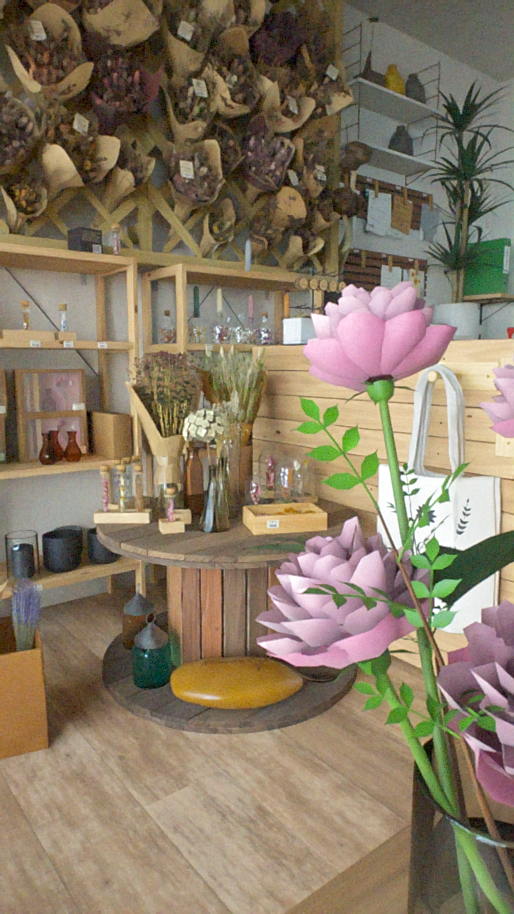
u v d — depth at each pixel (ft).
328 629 1.001
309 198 8.120
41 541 7.343
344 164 8.553
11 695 4.546
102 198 6.852
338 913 1.457
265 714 4.994
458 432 4.958
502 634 0.810
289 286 8.419
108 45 6.240
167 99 6.664
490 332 13.443
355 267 10.721
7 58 6.472
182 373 5.886
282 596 1.093
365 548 1.089
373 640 0.932
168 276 7.215
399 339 1.277
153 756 4.625
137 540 5.079
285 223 8.047
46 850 3.734
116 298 7.544
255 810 4.069
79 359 7.353
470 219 11.395
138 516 5.611
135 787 4.288
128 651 6.081
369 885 1.536
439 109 11.665
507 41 11.105
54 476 7.343
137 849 3.742
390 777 4.395
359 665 1.089
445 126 11.073
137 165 6.705
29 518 7.220
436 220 11.867
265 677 4.993
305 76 7.884
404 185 11.330
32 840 3.812
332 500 6.600
